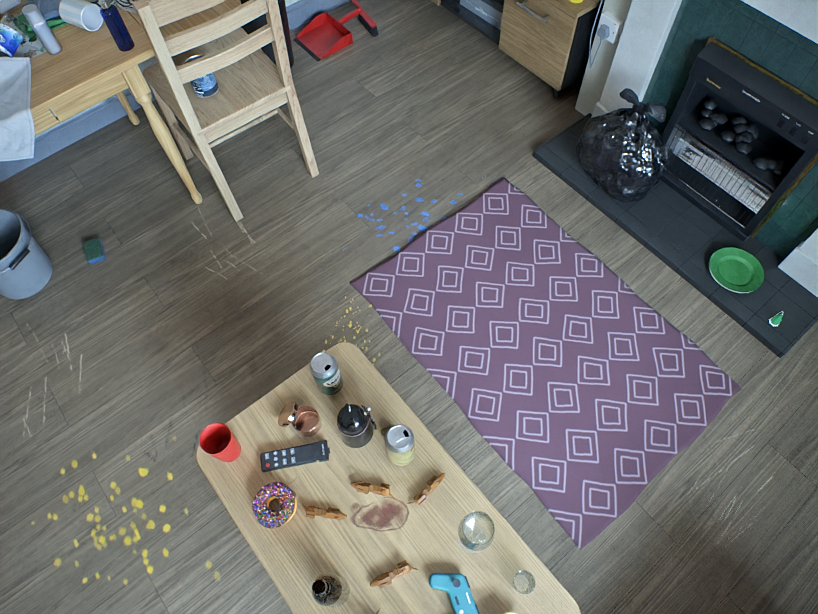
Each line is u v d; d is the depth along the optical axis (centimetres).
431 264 220.1
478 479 181.4
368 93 267.5
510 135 252.7
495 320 207.9
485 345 203.2
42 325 211.4
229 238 228.8
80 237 230.8
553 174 241.4
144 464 185.6
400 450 128.4
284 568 129.6
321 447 141.1
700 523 173.3
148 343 206.9
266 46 257.9
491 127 255.2
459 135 253.3
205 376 200.3
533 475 180.6
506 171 242.6
